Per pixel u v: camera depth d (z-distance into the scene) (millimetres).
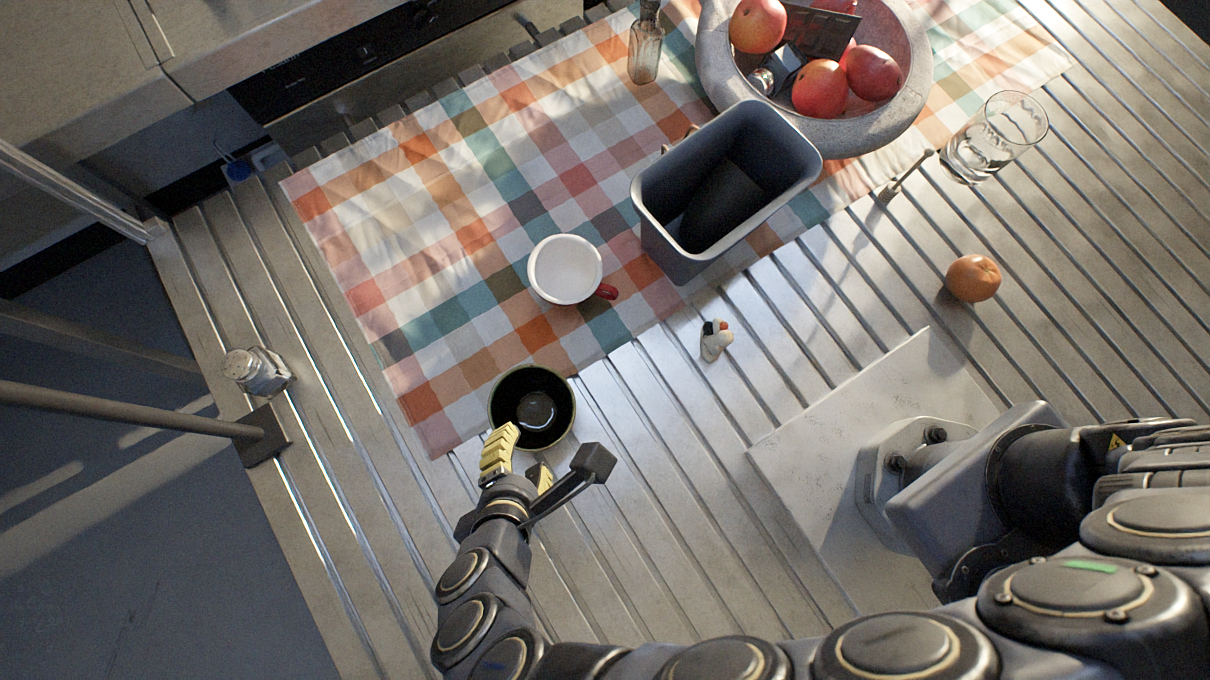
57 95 590
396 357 671
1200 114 791
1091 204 750
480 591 304
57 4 625
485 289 697
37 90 592
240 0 629
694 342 682
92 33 614
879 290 707
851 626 170
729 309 695
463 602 298
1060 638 135
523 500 420
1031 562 170
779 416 659
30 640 1246
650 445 647
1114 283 713
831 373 674
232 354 588
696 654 179
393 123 762
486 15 863
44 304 1472
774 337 686
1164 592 136
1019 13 836
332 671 1242
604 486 645
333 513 621
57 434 1377
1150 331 696
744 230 573
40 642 1245
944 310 699
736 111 615
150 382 1418
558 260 686
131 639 1251
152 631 1257
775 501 631
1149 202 748
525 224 722
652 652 203
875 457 586
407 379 663
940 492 440
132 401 1403
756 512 628
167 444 1375
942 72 801
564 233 720
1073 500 371
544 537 628
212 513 1331
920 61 691
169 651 1246
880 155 760
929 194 745
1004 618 149
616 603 599
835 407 645
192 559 1302
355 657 581
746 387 680
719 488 635
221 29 617
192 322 680
